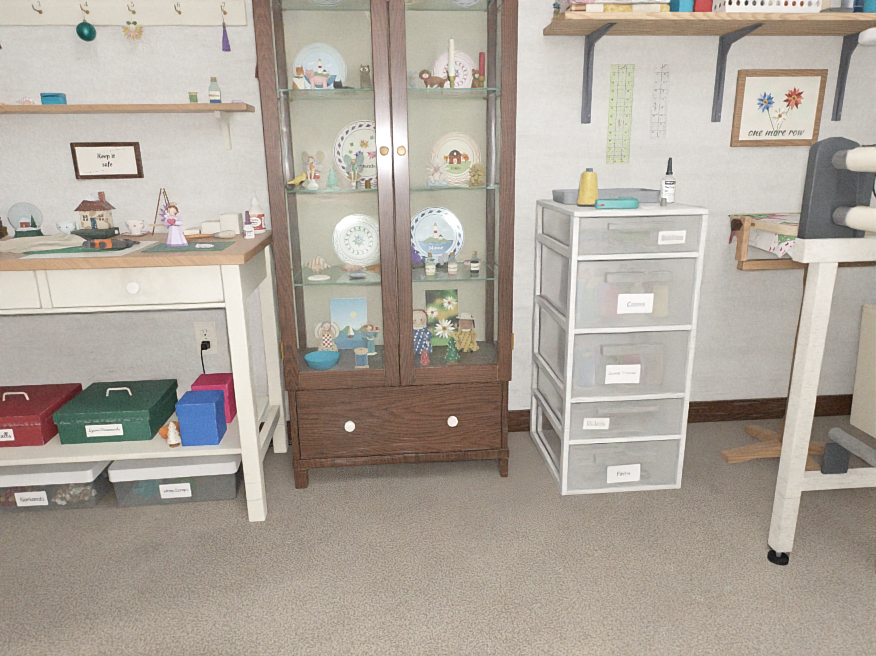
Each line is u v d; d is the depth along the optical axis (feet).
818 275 4.467
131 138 6.380
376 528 5.689
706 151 6.927
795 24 6.052
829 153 4.248
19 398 6.262
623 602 4.714
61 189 6.452
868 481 4.985
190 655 4.271
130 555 5.353
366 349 6.291
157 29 6.135
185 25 6.102
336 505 6.071
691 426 7.692
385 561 5.227
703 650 4.252
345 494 6.265
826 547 5.328
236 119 6.418
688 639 4.349
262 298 6.660
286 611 4.670
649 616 4.569
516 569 5.103
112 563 5.251
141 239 6.074
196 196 6.586
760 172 7.043
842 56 6.756
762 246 6.075
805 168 7.076
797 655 4.199
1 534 5.678
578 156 6.820
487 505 6.034
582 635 4.398
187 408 5.771
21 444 5.922
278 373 6.898
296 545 5.458
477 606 4.694
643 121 6.780
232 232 6.031
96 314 6.825
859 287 7.528
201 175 6.534
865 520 5.706
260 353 7.103
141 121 6.345
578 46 6.516
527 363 7.418
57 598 4.842
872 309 7.166
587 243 5.892
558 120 6.699
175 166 6.488
